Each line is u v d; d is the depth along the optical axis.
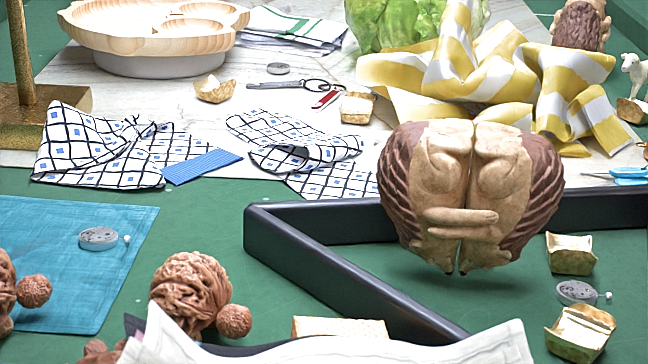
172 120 0.820
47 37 1.051
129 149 0.718
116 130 0.759
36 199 0.662
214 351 0.476
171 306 0.480
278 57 1.016
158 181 0.683
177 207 0.665
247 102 0.874
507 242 0.553
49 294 0.517
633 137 0.839
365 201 0.613
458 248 0.628
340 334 0.480
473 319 0.546
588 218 0.654
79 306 0.534
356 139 0.763
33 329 0.512
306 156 0.745
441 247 0.565
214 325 0.522
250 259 0.600
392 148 0.551
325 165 0.737
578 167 0.766
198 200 0.677
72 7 0.970
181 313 0.481
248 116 0.822
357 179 0.716
